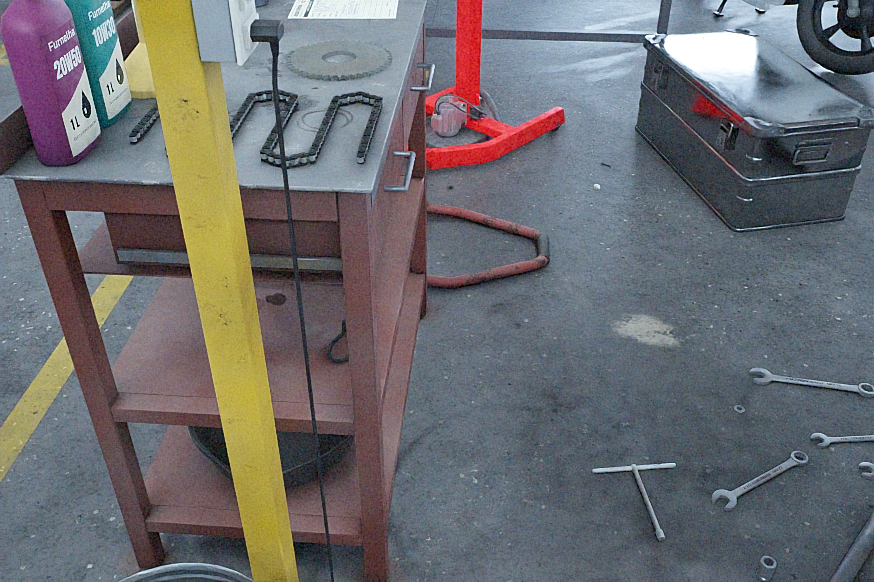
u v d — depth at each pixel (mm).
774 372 2090
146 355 1494
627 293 2361
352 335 1252
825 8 4423
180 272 1273
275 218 1144
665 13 3401
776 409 1983
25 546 1672
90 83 1204
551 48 3946
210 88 938
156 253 1251
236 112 1294
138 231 1241
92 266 1286
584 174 2934
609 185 2869
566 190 2841
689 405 1995
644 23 4233
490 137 3174
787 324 2246
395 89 1367
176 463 1662
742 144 2515
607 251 2536
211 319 1113
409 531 1700
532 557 1649
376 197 1228
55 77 1088
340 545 1673
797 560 1642
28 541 1682
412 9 1702
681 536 1689
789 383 2057
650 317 2272
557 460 1855
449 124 3048
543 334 2213
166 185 1128
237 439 1241
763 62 2838
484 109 3382
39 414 1973
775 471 1815
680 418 1960
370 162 1158
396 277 1689
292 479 1588
